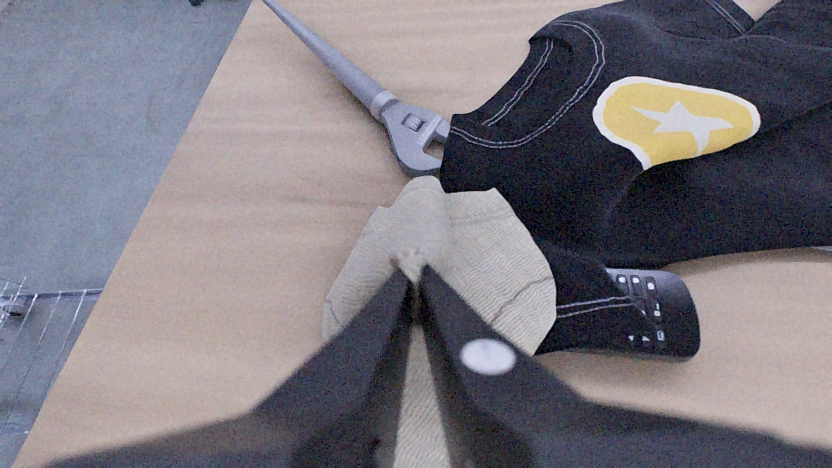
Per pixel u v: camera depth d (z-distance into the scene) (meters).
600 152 0.237
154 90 1.718
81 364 0.247
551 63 0.316
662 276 0.215
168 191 0.310
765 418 0.195
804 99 0.261
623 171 0.230
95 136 1.611
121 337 0.254
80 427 0.228
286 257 0.270
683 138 0.235
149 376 0.239
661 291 0.210
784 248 0.227
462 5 0.389
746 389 0.202
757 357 0.209
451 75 0.341
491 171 0.281
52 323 1.209
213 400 0.228
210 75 1.728
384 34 0.380
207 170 0.317
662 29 0.331
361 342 0.067
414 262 0.096
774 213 0.233
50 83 1.826
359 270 0.148
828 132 0.267
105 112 1.680
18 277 1.307
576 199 0.235
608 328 0.199
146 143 1.559
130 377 0.240
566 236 0.238
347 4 0.411
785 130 0.271
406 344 0.092
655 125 0.246
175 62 1.803
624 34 0.302
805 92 0.263
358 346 0.066
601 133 0.249
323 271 0.261
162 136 1.569
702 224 0.235
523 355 0.062
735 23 0.328
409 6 0.398
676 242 0.233
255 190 0.302
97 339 0.255
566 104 0.278
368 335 0.069
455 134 0.292
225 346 0.243
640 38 0.303
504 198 0.268
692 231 0.234
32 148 1.616
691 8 0.344
